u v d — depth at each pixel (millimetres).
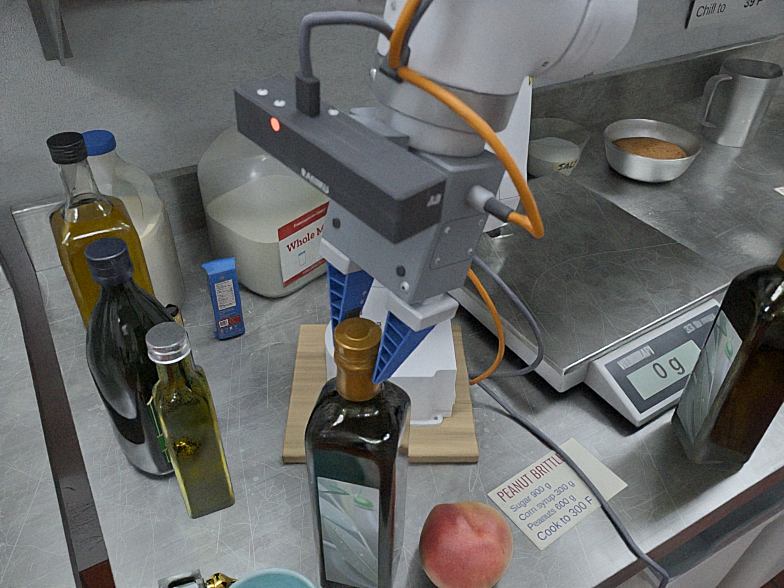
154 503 653
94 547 1371
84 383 775
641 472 693
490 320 832
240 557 611
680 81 1425
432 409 716
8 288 908
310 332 831
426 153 334
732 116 1260
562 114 1298
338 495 485
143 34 865
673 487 680
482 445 717
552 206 988
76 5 808
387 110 337
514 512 652
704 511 659
